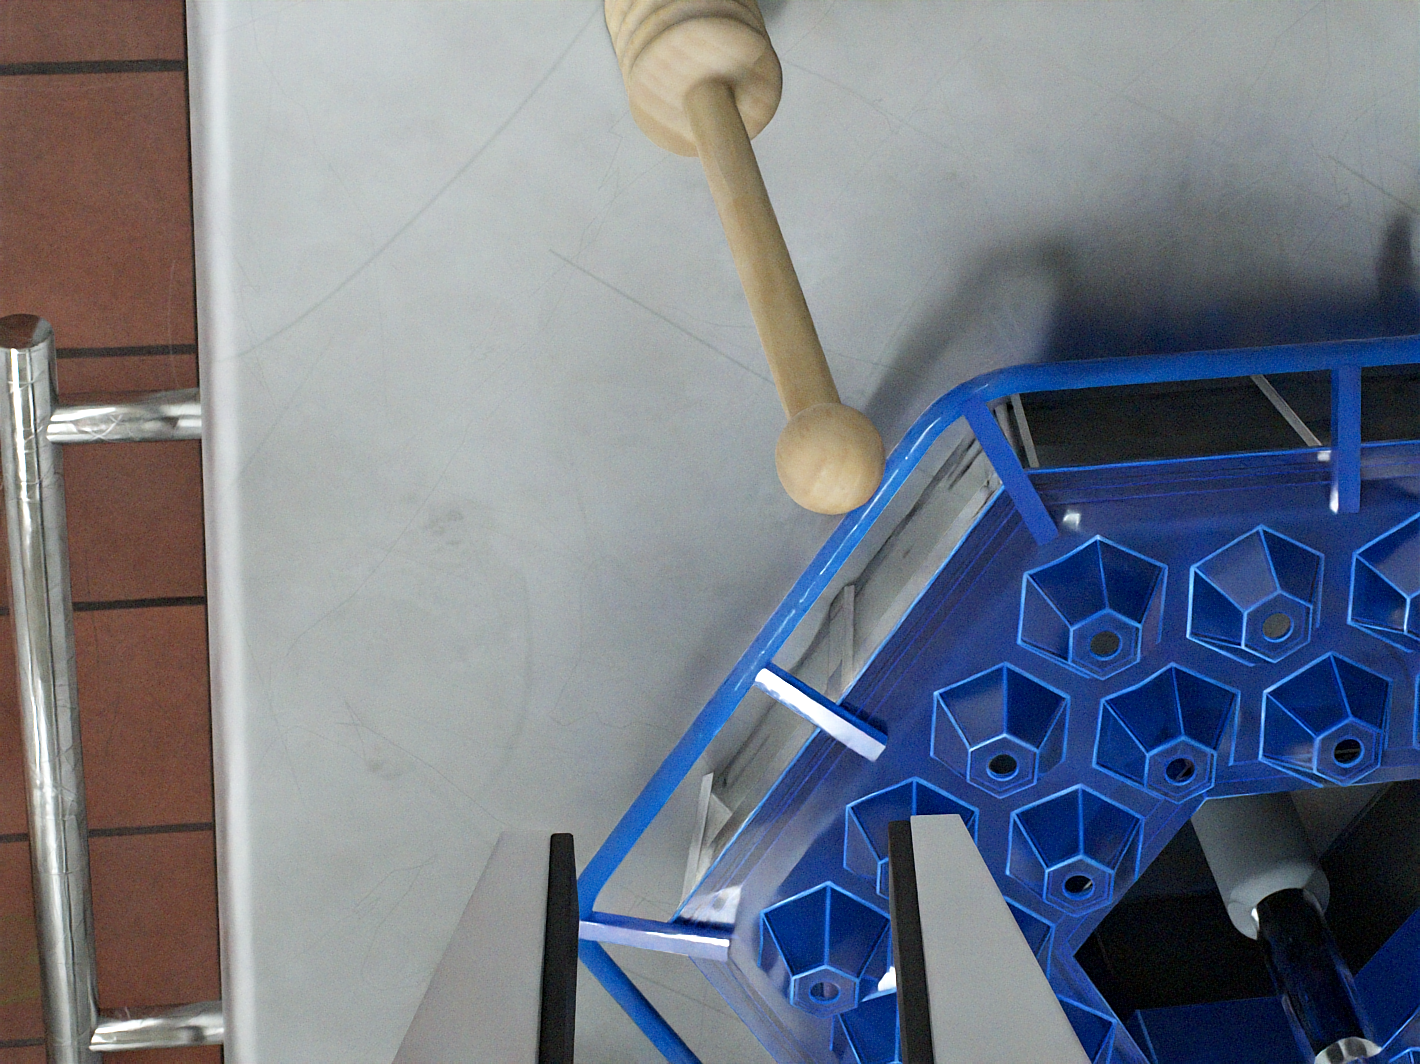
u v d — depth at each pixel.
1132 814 0.498
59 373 1.563
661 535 0.509
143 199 1.513
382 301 0.474
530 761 0.533
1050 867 0.492
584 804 0.540
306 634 0.510
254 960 0.550
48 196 1.504
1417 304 0.505
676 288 0.481
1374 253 0.498
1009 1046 0.264
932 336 0.494
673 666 0.525
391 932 0.551
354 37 0.448
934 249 0.484
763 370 0.493
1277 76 0.475
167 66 1.473
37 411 0.603
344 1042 0.565
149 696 1.692
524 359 0.485
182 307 1.552
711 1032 0.578
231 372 0.478
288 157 0.458
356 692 0.518
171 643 1.673
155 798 1.735
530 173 0.465
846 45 0.461
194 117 0.459
